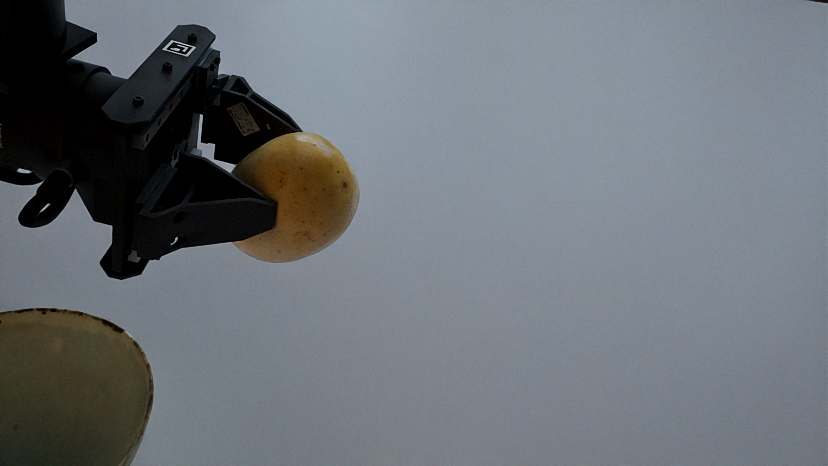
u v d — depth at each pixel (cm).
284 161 37.3
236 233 36.5
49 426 42.5
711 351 47.9
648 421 43.7
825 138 68.2
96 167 34.7
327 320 51.2
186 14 97.4
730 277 53.5
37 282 55.3
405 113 74.3
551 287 53.2
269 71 83.0
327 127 72.5
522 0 97.9
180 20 95.8
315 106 76.1
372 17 94.7
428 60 84.0
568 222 59.2
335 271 55.3
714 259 55.1
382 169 66.2
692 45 85.2
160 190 34.5
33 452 41.6
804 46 84.0
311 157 37.4
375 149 69.0
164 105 35.7
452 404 45.1
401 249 57.1
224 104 41.4
